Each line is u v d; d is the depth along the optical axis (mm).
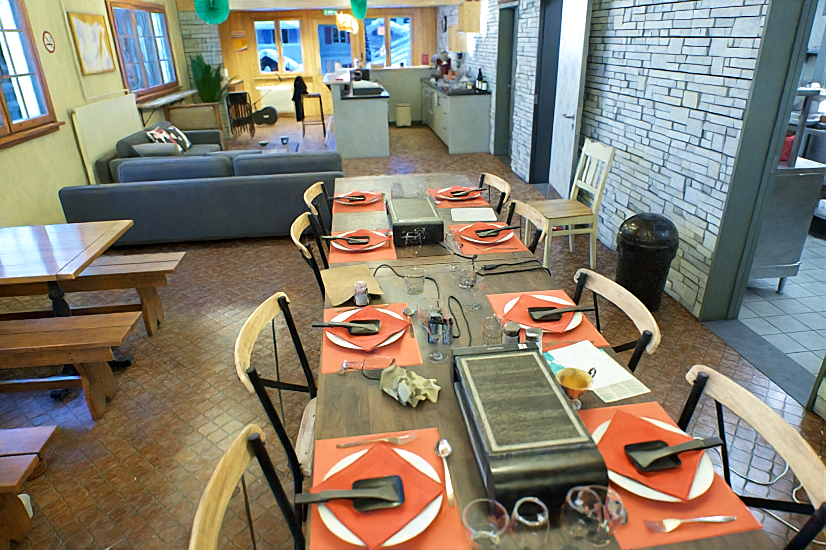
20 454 1679
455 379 1411
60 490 2104
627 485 1083
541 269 2149
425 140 9083
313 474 1163
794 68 2615
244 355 1495
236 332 3247
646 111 3689
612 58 4081
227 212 4486
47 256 2479
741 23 2713
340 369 1513
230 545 1864
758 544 969
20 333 2404
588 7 4003
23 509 1904
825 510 935
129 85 6657
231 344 3118
